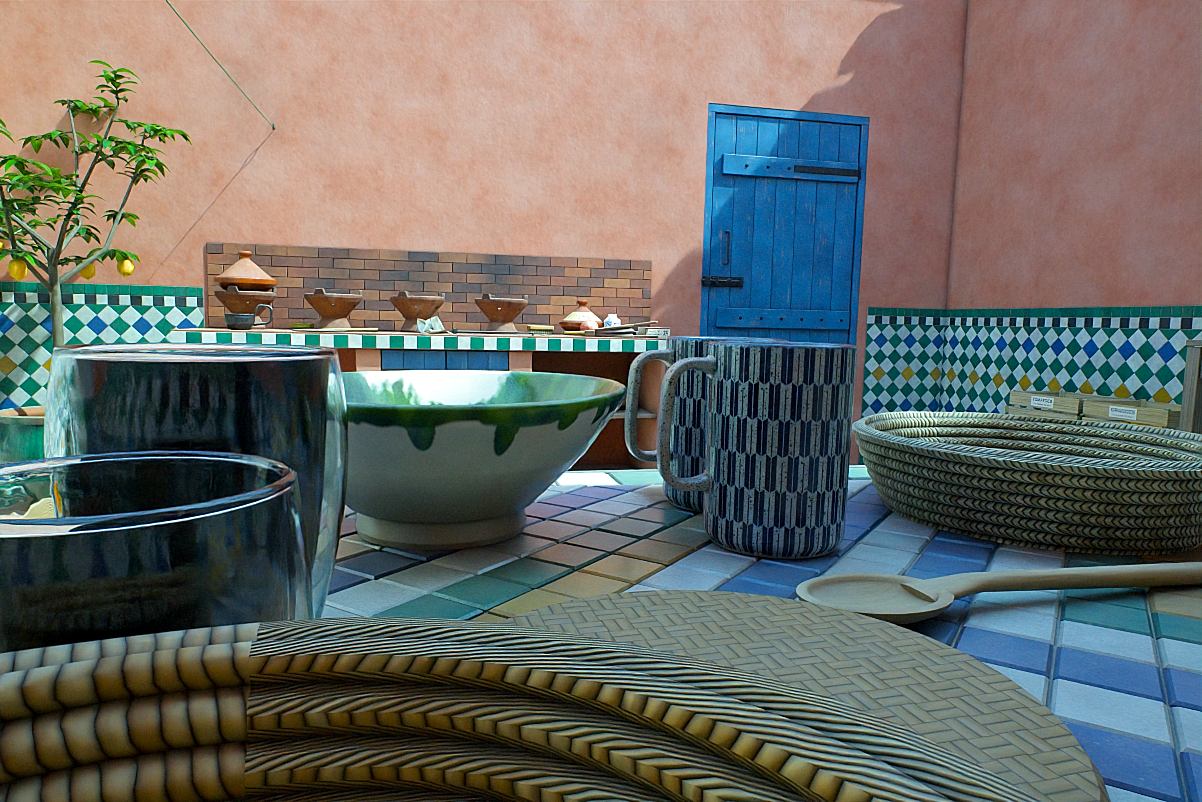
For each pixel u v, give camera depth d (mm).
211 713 125
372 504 411
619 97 4241
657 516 511
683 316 4459
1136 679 287
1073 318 3875
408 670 129
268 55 3843
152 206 3806
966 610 358
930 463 475
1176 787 219
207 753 125
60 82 3664
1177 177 3348
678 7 4257
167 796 121
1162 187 3416
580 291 4305
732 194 4454
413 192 4063
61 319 3300
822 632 290
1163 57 3411
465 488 396
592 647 130
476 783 126
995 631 332
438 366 3605
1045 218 4056
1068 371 3905
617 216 4311
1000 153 4370
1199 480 424
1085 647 316
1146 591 392
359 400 529
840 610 313
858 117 4559
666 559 419
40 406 3469
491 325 3970
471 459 380
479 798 128
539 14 4102
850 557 434
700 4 4281
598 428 431
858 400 4762
